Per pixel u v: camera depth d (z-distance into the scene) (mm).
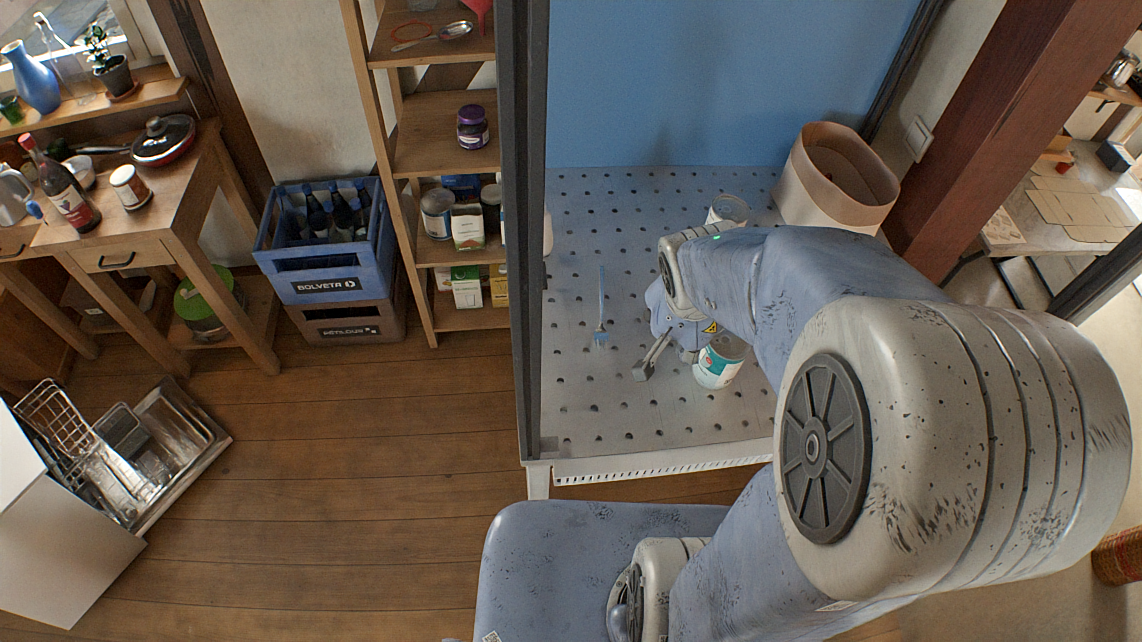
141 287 1984
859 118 1156
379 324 1871
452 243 1630
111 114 1318
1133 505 1691
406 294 2051
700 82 1059
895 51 1000
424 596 1520
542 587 517
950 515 118
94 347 1839
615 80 1041
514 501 1696
